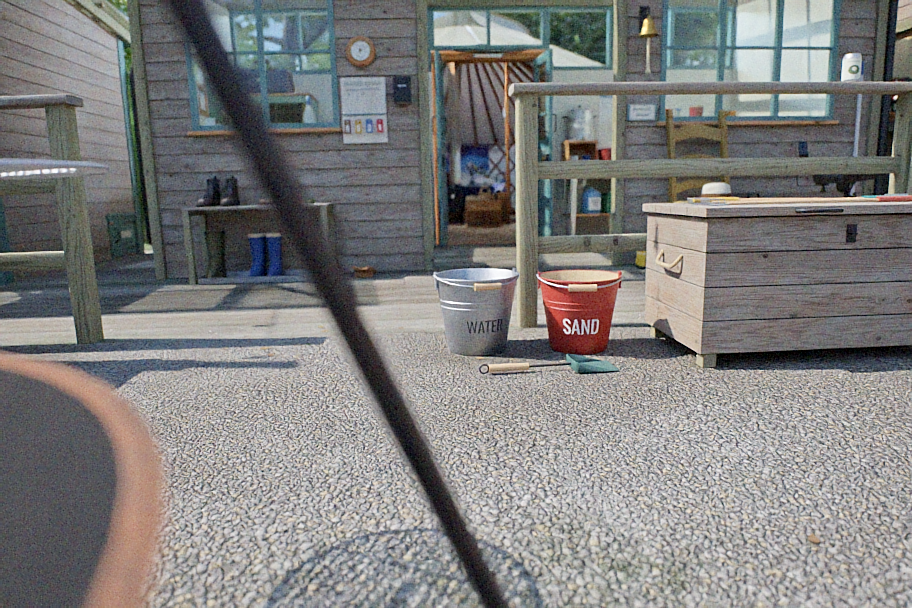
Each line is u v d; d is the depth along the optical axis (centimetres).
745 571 88.1
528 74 1037.5
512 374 186.4
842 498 107.5
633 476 118.7
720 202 200.1
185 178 411.5
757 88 232.7
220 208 382.3
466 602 83.4
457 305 203.4
